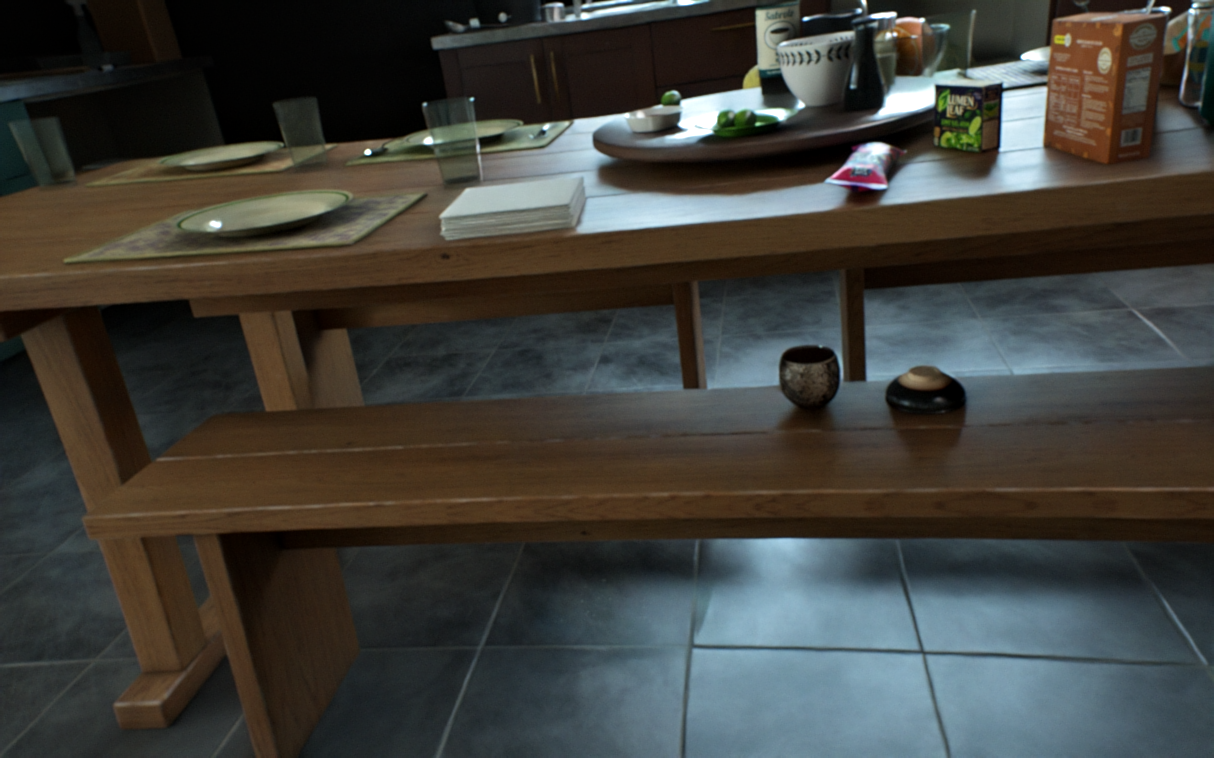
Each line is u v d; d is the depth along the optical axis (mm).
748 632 1557
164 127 4391
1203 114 1077
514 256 1060
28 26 4084
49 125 4101
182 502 1265
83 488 1485
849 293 2015
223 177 1728
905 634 1514
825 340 2657
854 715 1374
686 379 2143
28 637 1847
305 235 1183
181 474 1344
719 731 1373
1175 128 1087
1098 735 1309
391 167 1624
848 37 1366
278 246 1138
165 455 1412
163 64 3934
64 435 1453
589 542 1858
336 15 4197
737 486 1109
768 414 1273
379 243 1114
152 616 1559
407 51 4202
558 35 3565
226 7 4266
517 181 1367
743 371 2531
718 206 1067
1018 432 1150
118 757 1513
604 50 3543
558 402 1399
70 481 2455
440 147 1717
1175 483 1019
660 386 2510
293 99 4367
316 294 1600
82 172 3753
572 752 1373
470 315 2293
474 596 1745
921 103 1238
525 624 1649
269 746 1392
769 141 1166
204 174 1757
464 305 2286
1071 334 2487
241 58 4338
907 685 1416
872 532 1240
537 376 2688
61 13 4264
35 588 2004
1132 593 1555
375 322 2338
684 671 1492
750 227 1005
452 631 1660
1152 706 1347
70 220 1479
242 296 1624
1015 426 1164
